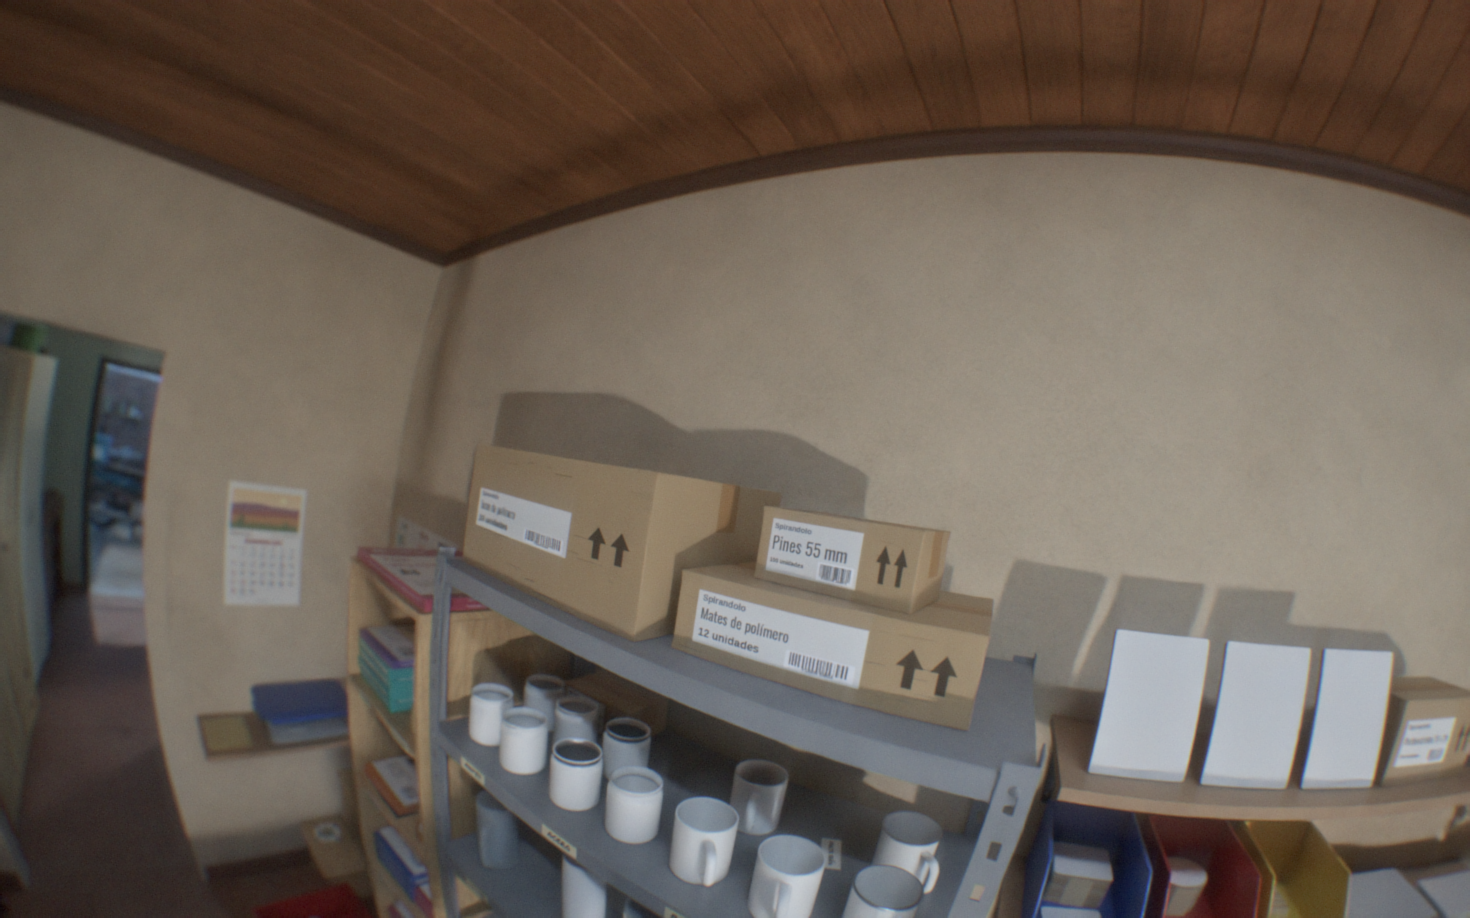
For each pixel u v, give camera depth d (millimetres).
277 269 1233
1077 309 734
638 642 587
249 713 1153
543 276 1423
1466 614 285
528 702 842
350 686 968
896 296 892
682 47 740
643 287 1202
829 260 969
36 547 1010
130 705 1306
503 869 722
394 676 893
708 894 501
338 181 1179
